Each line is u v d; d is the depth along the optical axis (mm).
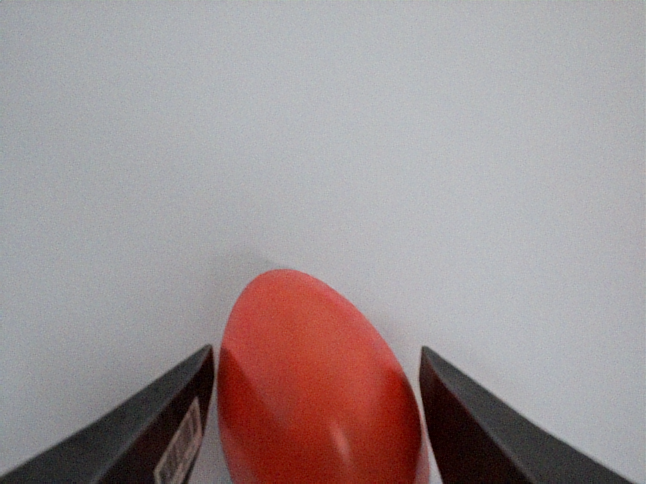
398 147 182
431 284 167
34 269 152
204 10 192
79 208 160
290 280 125
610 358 166
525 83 199
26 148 165
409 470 104
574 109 198
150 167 168
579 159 191
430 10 206
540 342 165
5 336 145
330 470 98
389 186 177
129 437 81
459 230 174
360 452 100
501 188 182
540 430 84
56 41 179
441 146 185
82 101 173
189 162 170
